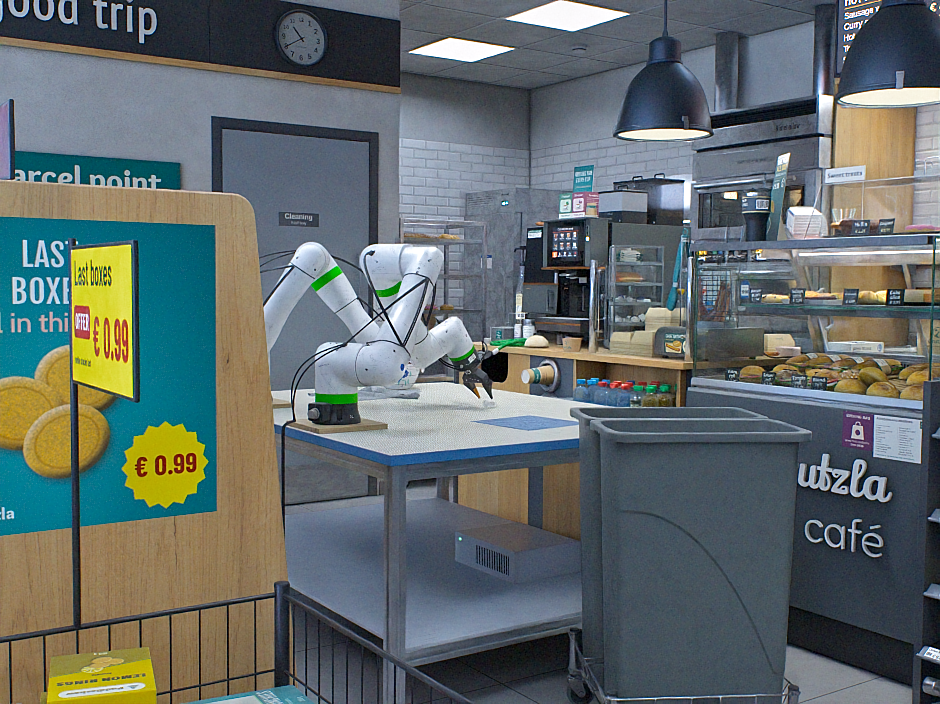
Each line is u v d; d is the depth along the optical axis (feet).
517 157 30.044
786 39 22.727
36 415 4.672
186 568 5.094
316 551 12.993
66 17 16.715
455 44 24.561
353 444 9.945
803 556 11.705
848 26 18.584
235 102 18.388
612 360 14.127
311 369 19.474
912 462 10.569
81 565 4.819
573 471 14.168
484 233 21.625
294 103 18.997
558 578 11.888
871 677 11.057
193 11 17.831
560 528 14.430
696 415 10.239
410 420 11.749
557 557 11.957
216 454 5.143
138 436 4.928
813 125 18.842
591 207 16.719
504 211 27.437
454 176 28.900
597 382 14.377
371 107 19.859
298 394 14.414
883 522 10.860
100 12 16.951
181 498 5.058
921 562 10.038
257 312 5.222
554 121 29.328
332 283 12.796
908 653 10.817
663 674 8.627
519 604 10.904
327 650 11.726
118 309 3.774
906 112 20.065
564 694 10.522
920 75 11.990
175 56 17.705
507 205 27.317
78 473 4.393
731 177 20.688
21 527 4.664
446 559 12.669
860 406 11.139
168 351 4.984
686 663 8.632
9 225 4.568
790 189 21.461
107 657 4.273
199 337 5.063
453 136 28.838
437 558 12.712
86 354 4.154
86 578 4.834
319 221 19.398
